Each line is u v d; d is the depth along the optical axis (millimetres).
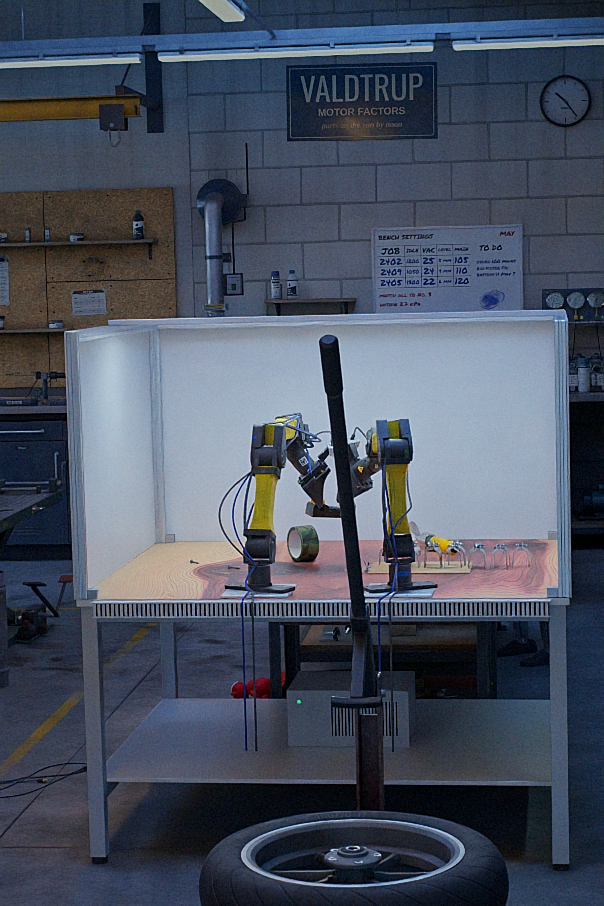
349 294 11552
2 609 7674
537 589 5240
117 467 5795
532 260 11410
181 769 5439
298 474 6281
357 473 5595
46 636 8761
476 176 11400
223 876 3846
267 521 5314
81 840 5581
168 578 5596
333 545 6177
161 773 5401
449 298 11474
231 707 6197
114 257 11653
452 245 11442
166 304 11645
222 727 5928
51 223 11676
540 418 6161
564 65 11284
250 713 6106
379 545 6150
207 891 3873
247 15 11462
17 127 11679
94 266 11672
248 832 4111
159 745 5722
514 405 6168
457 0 11313
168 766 5476
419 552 5699
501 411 6175
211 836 5587
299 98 11465
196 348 6284
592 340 11417
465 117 11373
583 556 10724
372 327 6203
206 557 5989
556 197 11363
